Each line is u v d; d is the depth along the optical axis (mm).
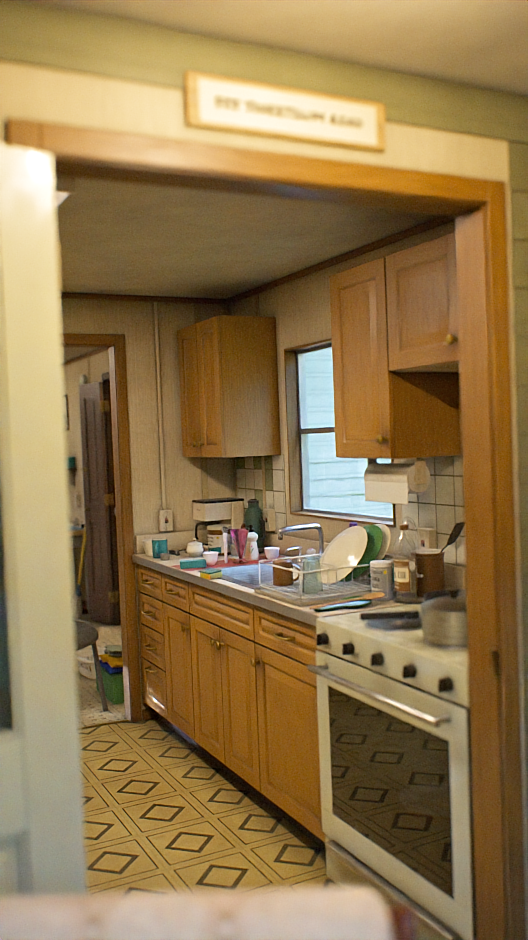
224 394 4266
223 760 3724
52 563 1503
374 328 3050
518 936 2074
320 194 1858
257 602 3298
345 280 3191
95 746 4318
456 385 3115
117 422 4608
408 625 2642
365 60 1823
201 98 1668
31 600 1478
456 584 3176
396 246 3448
